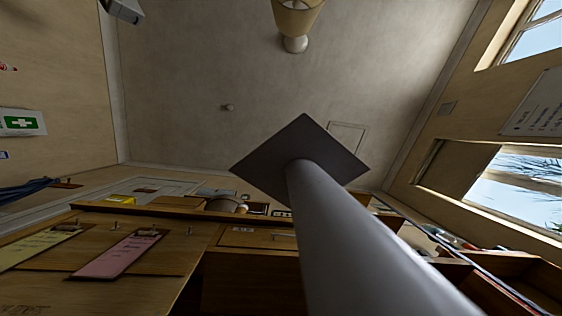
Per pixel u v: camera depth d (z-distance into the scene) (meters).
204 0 1.471
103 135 1.674
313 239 0.150
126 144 1.902
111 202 0.569
